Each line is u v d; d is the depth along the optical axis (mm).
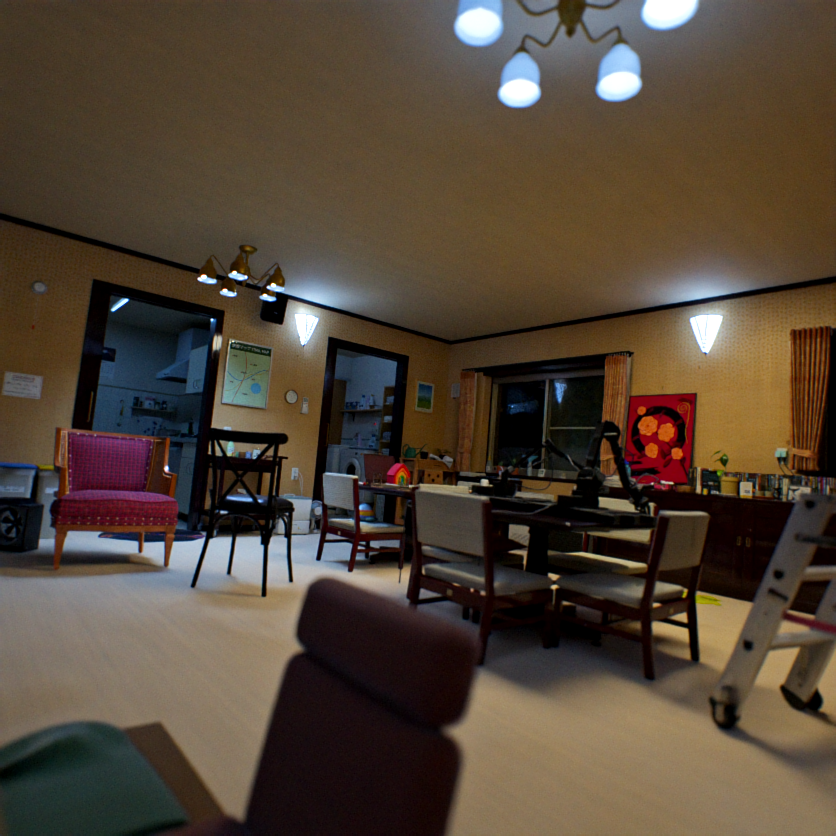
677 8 1558
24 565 3144
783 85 2194
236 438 3045
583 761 1482
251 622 2480
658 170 2892
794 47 1996
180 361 7286
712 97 2307
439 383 7060
